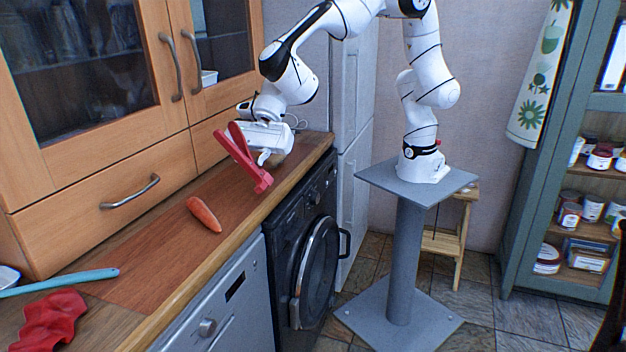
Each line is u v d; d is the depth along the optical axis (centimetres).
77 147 73.4
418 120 125.5
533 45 163.1
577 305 178.9
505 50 168.0
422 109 128.0
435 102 115.8
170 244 81.3
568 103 136.0
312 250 123.4
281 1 131.3
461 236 187.2
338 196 159.3
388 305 169.2
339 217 164.1
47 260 70.9
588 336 162.6
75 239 75.9
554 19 125.4
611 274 157.1
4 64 59.2
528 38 162.7
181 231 85.8
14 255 69.9
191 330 73.7
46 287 64.9
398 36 182.2
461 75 179.5
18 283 70.1
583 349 156.8
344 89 138.0
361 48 152.4
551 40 128.1
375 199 228.5
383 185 132.2
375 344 160.5
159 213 93.5
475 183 194.8
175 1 92.3
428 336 163.6
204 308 77.0
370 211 233.8
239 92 126.4
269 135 95.0
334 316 176.9
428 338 162.6
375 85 197.2
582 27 124.0
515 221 177.3
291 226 111.3
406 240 147.1
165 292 68.0
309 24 90.5
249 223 89.0
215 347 84.4
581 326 167.6
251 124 97.5
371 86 181.7
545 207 155.1
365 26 97.7
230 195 101.0
